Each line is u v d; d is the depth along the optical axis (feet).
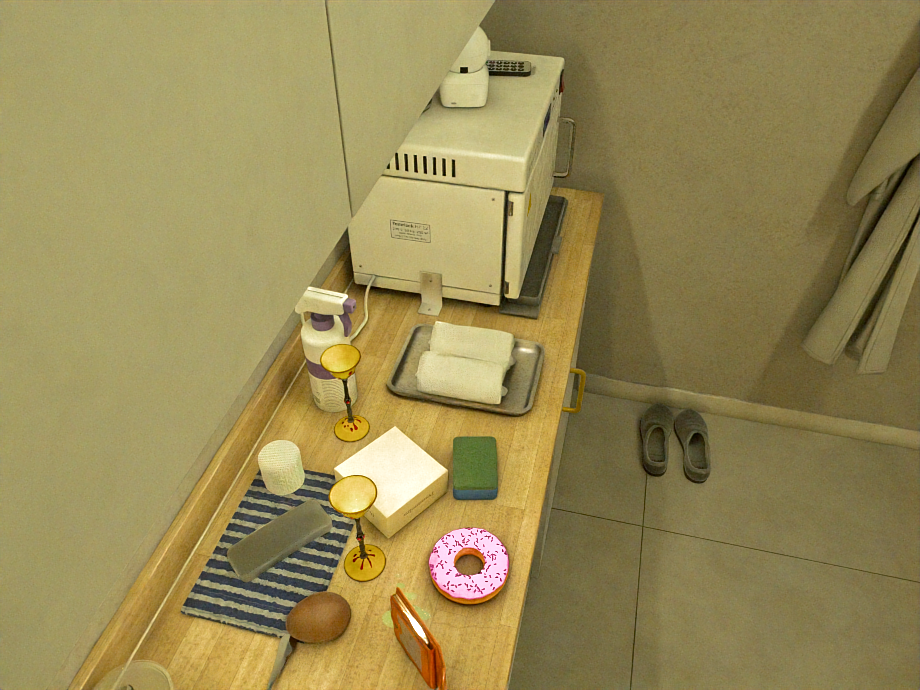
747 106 5.572
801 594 6.233
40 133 0.770
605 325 7.323
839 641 5.931
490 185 3.882
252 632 2.990
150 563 3.001
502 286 4.436
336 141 1.551
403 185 4.013
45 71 0.763
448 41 2.298
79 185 0.838
